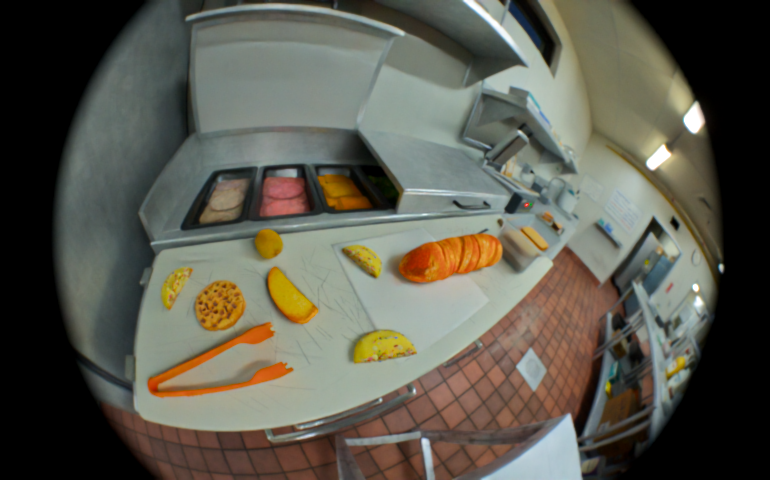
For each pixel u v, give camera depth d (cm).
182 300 17.4
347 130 62.0
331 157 70.0
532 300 171.9
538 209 126.5
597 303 199.0
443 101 78.0
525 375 100.5
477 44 49.5
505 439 23.6
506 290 39.2
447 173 61.8
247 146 50.6
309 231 38.4
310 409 14.9
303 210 45.7
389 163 51.6
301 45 30.7
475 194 60.1
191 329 15.3
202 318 16.7
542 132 92.4
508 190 84.6
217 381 12.5
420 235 47.3
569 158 143.4
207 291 19.8
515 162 133.8
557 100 109.2
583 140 209.1
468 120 88.5
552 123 129.4
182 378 9.8
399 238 44.2
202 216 34.0
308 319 23.2
